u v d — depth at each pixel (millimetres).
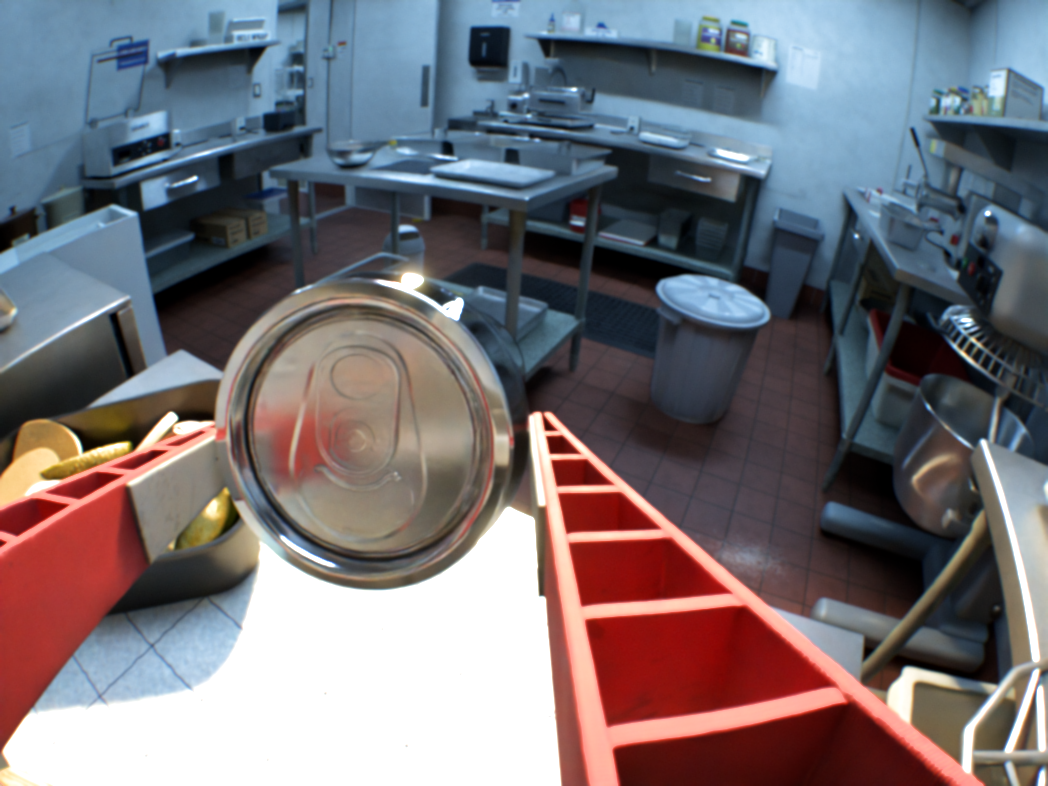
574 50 3309
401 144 1931
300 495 100
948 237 1594
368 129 4065
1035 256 678
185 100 2599
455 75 3786
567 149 1838
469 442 99
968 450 919
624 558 60
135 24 1957
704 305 1872
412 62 3569
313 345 97
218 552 289
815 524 1669
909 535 1468
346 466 98
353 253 3500
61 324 503
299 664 286
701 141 3244
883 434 1718
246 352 92
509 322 1643
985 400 1138
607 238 3292
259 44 2657
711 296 1984
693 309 1865
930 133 2456
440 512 100
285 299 91
